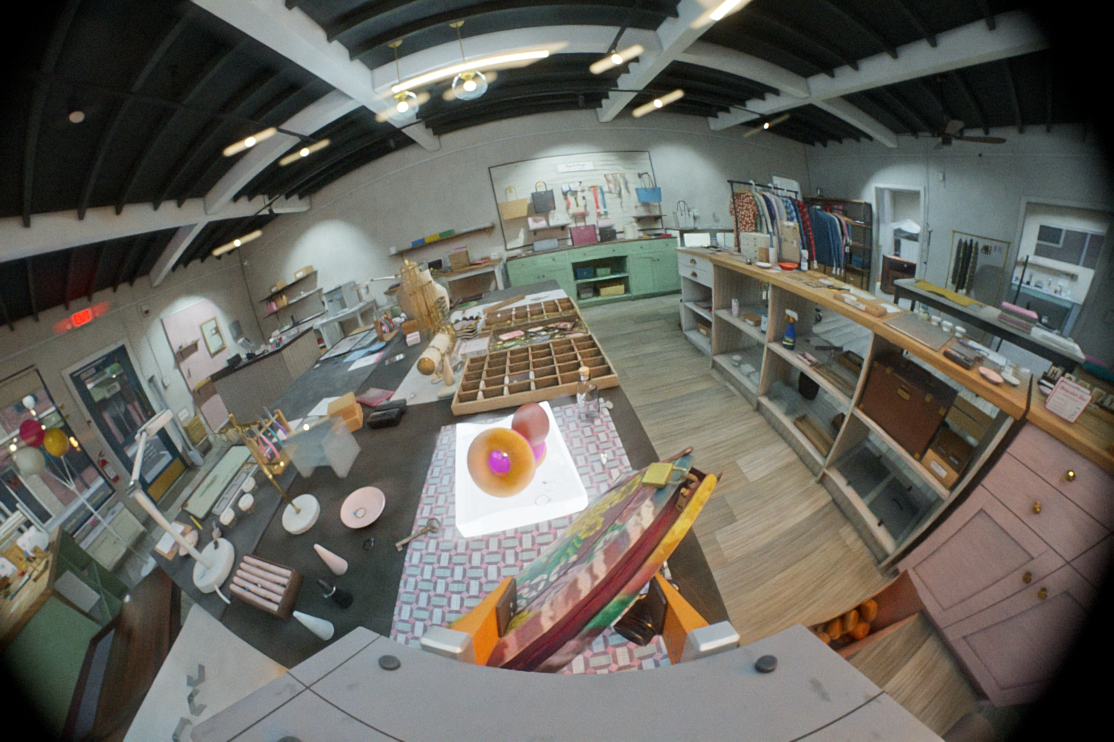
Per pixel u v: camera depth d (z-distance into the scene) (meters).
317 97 1.154
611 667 0.164
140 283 1.240
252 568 0.234
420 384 0.811
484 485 0.397
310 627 0.174
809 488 0.935
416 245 3.720
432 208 3.704
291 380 2.320
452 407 0.617
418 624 0.229
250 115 0.833
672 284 3.912
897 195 2.661
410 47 1.057
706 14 0.602
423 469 0.495
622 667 0.161
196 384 2.366
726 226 3.888
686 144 3.287
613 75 2.001
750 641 0.484
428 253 3.996
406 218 3.730
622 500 0.163
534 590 0.125
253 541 0.310
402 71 1.223
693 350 2.471
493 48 1.205
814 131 2.021
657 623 0.082
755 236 1.467
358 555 0.323
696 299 2.507
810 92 1.050
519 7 0.807
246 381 2.291
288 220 3.412
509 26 1.070
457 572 0.301
